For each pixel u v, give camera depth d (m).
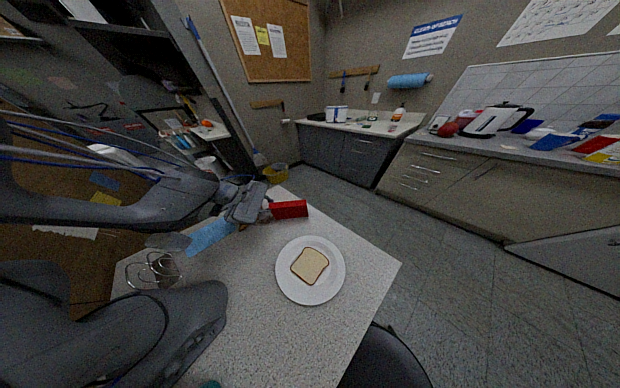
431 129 0.962
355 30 1.144
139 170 0.168
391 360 0.404
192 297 0.280
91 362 0.134
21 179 0.436
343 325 0.302
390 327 0.686
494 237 1.042
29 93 2.117
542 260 0.854
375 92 1.336
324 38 1.320
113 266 0.455
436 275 0.886
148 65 0.921
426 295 0.806
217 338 0.296
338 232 0.497
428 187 1.080
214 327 0.305
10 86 2.006
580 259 0.735
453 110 1.056
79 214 0.156
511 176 0.732
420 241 1.081
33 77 2.068
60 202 0.149
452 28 0.840
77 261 0.392
